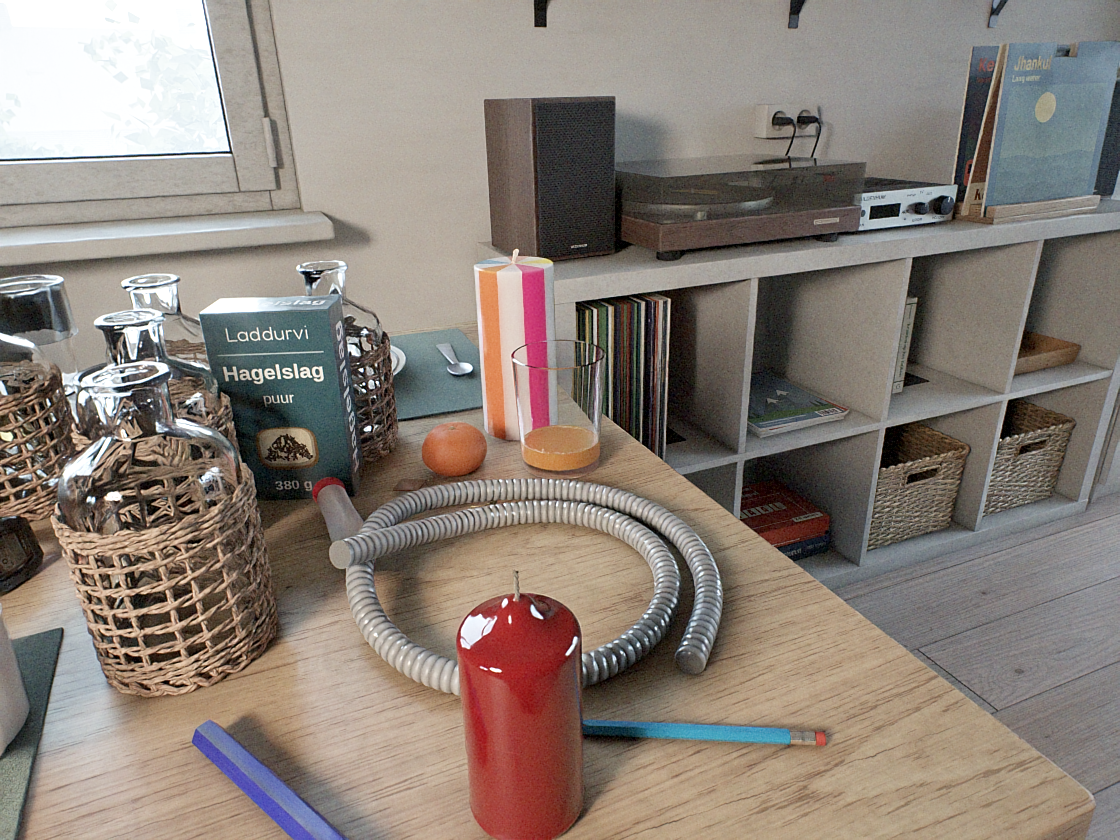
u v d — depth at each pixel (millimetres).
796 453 1841
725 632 425
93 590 370
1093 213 1613
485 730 287
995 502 1891
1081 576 1724
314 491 556
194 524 367
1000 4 1796
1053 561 1780
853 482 1677
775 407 1593
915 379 1790
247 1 1271
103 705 387
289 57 1283
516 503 533
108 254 1149
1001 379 1697
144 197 1309
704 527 529
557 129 1205
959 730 358
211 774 345
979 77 1527
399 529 461
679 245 1258
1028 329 1994
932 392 1717
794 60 1657
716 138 1648
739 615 439
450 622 439
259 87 1302
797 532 1699
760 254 1316
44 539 538
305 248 1396
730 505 1503
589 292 1200
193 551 368
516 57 1426
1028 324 1992
